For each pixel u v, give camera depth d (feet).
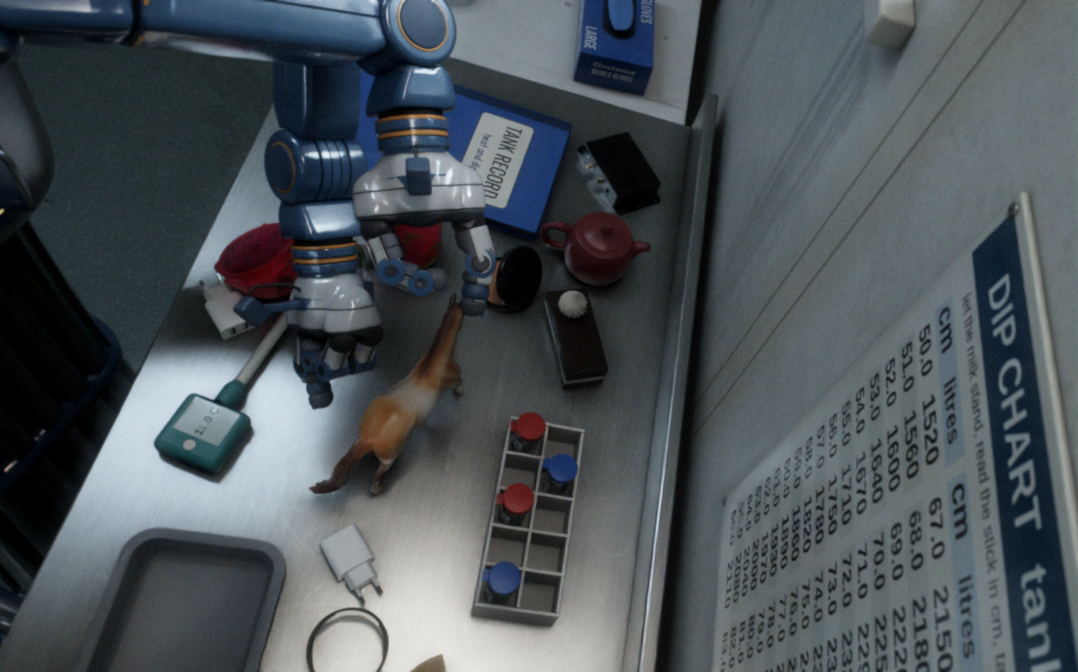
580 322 3.625
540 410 3.522
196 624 2.795
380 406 2.911
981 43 1.806
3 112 2.691
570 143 4.278
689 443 3.445
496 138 4.075
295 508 3.066
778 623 2.070
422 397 2.994
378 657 2.907
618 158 4.194
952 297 1.630
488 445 3.385
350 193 2.766
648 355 3.798
